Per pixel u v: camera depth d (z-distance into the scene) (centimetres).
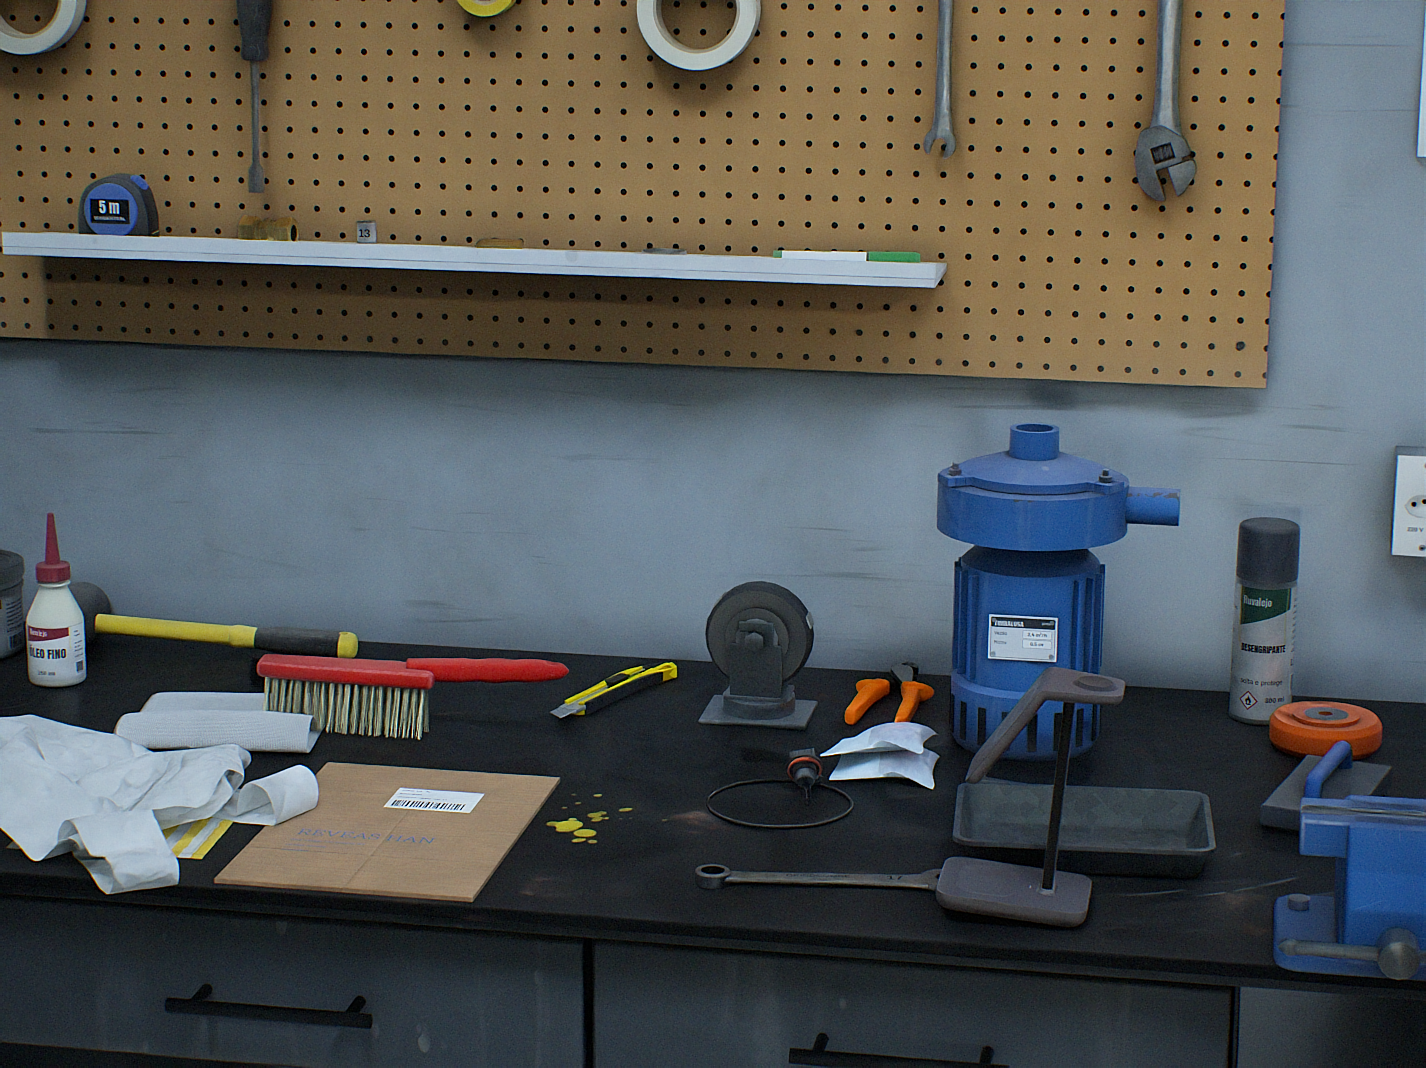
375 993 240.9
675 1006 236.4
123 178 289.6
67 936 244.7
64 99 296.6
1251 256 279.2
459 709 283.8
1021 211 282.1
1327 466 284.7
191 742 269.9
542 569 301.4
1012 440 268.0
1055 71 278.5
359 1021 236.8
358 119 291.7
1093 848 239.7
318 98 291.9
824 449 293.2
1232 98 276.1
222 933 242.1
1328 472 284.8
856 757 268.2
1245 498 286.8
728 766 268.0
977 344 285.8
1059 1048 231.3
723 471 295.6
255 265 297.1
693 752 271.8
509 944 237.7
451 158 290.9
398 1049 241.7
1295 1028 298.4
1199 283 280.6
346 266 285.2
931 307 285.8
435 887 237.2
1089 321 283.4
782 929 230.2
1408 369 281.2
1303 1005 297.6
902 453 291.9
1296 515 286.3
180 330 300.1
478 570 302.7
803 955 234.3
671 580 299.2
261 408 302.8
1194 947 227.0
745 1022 235.6
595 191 289.1
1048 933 229.6
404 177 292.2
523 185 290.2
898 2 279.6
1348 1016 297.1
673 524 297.8
